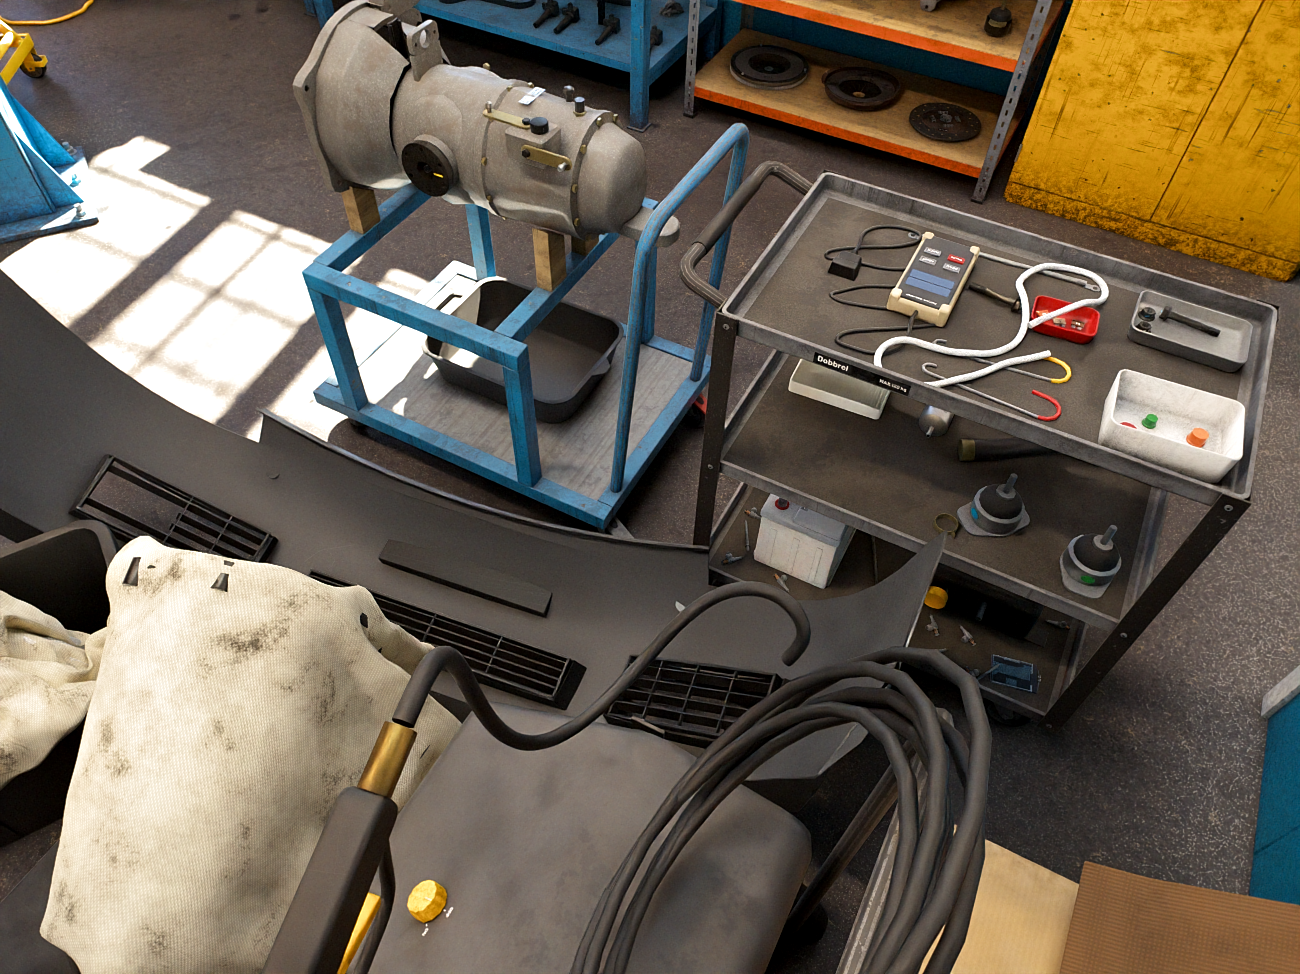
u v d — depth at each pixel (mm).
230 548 2139
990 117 3196
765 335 1420
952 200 3089
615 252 2865
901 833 677
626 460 2115
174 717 1200
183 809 1174
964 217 1608
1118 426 1268
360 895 547
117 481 2252
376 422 2179
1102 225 3000
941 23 2858
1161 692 1974
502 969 982
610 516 2039
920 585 1393
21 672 1513
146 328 2593
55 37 3611
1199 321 1489
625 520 2220
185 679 1215
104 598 1853
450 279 2500
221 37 3647
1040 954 1124
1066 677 1833
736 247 2898
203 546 2140
